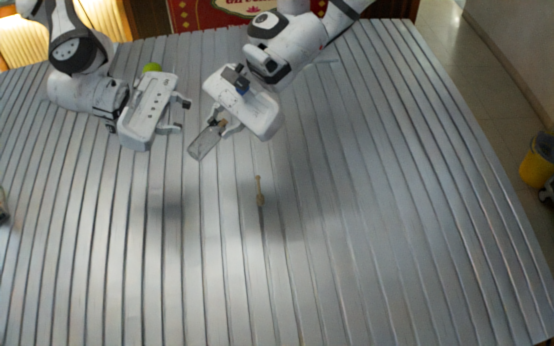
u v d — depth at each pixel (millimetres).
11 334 676
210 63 1239
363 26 1393
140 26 2195
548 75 2235
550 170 1873
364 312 763
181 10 2157
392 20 1433
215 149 1011
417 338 715
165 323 731
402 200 918
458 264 812
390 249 852
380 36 1354
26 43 2214
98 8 2159
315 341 716
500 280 782
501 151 2217
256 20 780
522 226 867
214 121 768
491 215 890
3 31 2079
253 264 817
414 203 917
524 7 2328
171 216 886
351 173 967
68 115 1100
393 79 1198
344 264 818
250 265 816
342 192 932
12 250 807
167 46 1309
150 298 762
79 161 985
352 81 1185
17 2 872
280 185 943
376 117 1089
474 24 3081
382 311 752
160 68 1155
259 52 685
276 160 990
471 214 892
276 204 910
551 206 1961
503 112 2442
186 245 841
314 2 2248
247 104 738
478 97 2525
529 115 2439
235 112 739
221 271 806
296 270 810
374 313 750
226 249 838
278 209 903
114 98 687
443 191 940
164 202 923
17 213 875
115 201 908
